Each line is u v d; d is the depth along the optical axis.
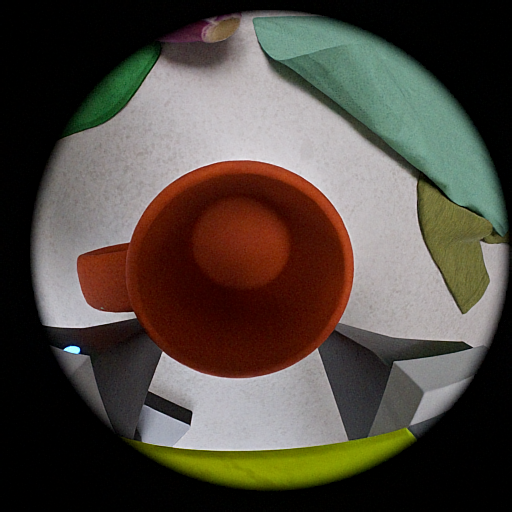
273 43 0.124
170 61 0.119
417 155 0.135
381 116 0.121
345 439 0.219
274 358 0.082
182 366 0.166
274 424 0.195
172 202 0.064
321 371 0.188
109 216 0.134
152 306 0.072
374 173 0.156
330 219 0.070
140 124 0.125
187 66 0.122
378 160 0.155
